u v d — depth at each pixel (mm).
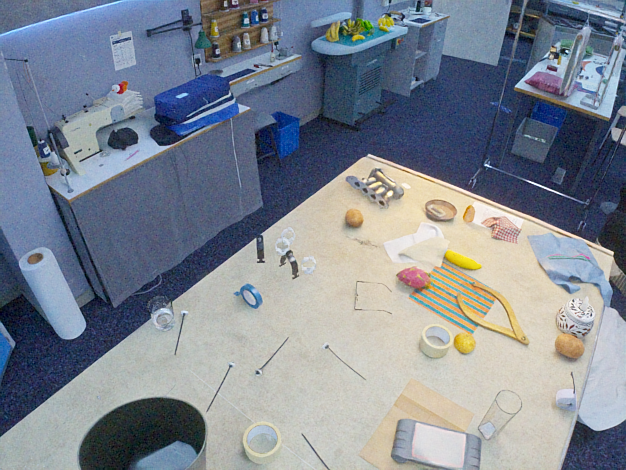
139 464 962
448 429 1104
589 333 1394
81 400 1183
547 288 1562
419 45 5050
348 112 4267
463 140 4250
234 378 1265
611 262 1679
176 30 2740
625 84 5516
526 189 3599
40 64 2119
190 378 1259
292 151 3942
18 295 2556
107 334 2370
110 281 2397
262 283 1565
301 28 3759
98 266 2291
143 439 966
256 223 3161
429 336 1394
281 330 1406
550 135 4180
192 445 988
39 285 2030
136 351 1324
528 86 3389
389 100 4541
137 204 2367
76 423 1127
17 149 1838
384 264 1650
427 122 4539
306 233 1782
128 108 2524
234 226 3130
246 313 1457
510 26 7786
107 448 880
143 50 2609
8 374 2126
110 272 2375
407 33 4656
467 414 1175
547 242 1739
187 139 2490
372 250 1710
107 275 2365
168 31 2694
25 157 1887
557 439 1108
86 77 2377
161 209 2518
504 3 5634
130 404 880
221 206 2962
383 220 1859
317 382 1261
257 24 3194
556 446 1092
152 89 2798
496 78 5781
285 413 1183
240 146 2877
